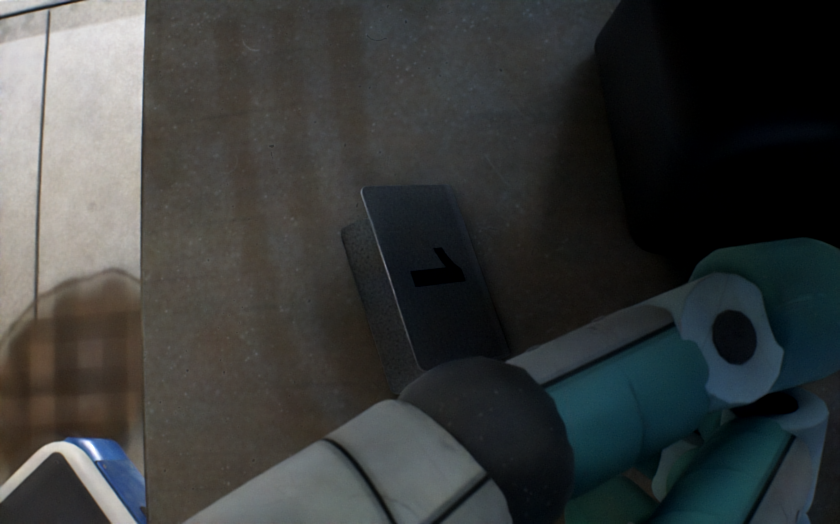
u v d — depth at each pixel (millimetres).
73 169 1281
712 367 132
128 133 1276
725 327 135
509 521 111
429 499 106
